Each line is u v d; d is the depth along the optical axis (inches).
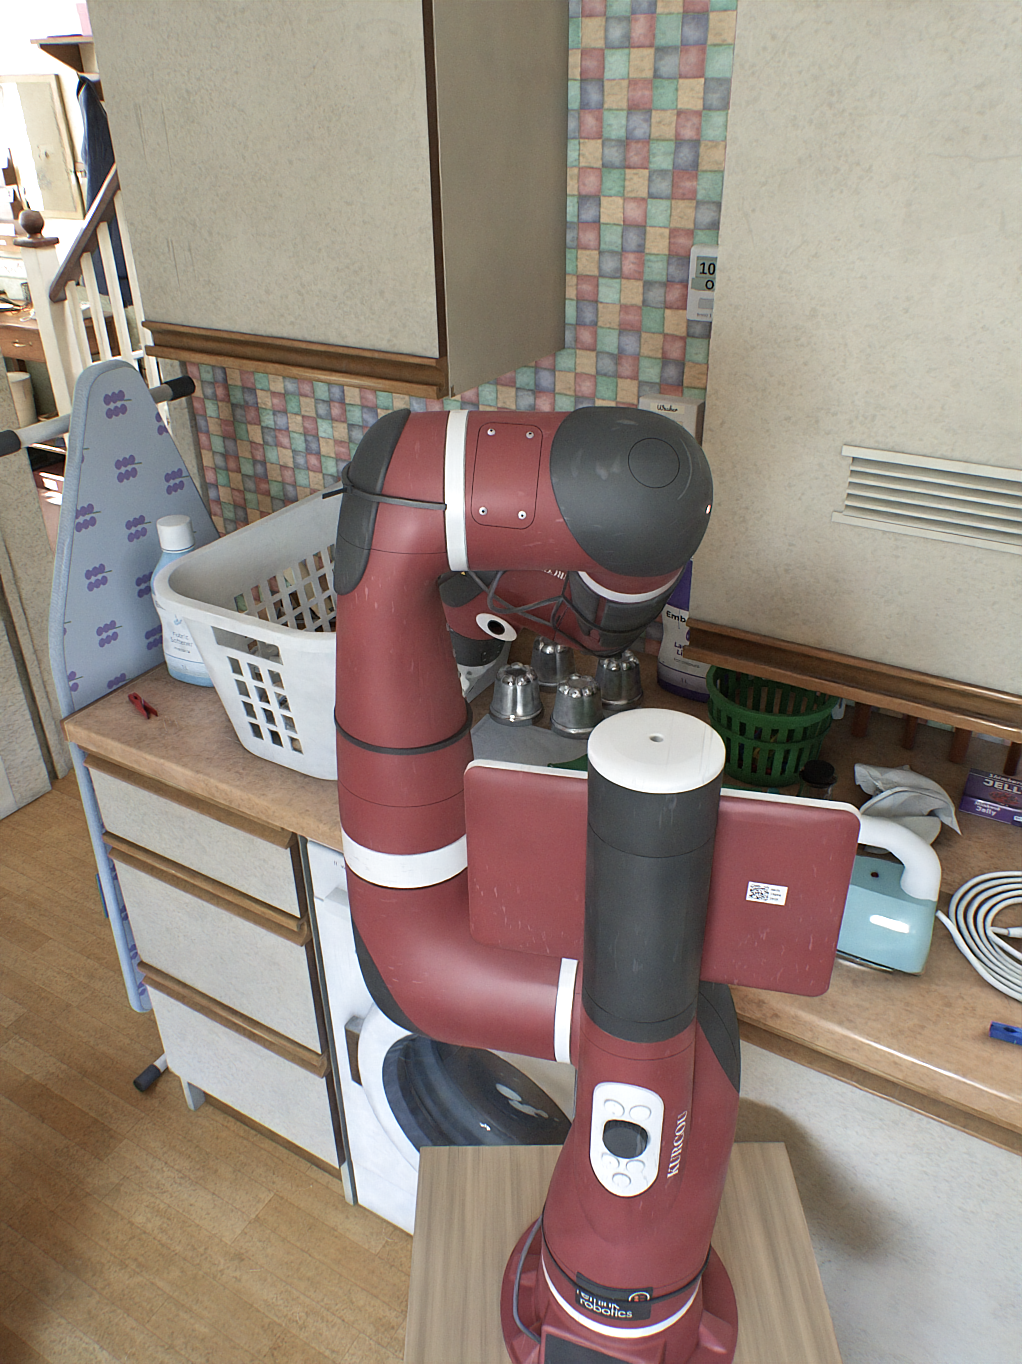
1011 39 30.71
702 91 49.38
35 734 110.05
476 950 31.66
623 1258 31.18
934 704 41.54
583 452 24.83
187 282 54.65
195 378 75.05
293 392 70.86
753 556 42.37
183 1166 74.45
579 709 56.35
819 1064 41.98
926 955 40.95
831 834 25.55
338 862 54.09
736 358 39.12
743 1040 43.40
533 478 25.00
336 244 48.84
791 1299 36.85
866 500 39.02
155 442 59.79
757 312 37.97
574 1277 32.35
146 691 62.36
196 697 61.66
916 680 40.85
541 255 54.24
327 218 48.45
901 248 34.64
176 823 59.64
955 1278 43.60
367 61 43.97
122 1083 80.67
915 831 47.80
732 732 51.94
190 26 47.65
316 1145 68.70
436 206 45.73
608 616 33.40
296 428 72.18
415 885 30.68
